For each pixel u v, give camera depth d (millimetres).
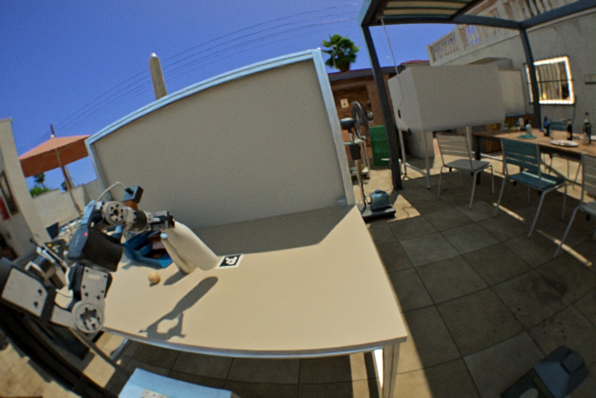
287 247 796
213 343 407
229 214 1142
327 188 1064
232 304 540
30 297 138
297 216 1061
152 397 396
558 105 2646
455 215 1955
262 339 410
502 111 2262
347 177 1008
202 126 984
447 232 1733
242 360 969
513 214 1623
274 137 991
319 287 553
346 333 390
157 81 1783
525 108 3664
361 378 764
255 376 858
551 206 1473
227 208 1130
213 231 1091
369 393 674
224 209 1134
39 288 157
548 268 911
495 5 2953
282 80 898
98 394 218
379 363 669
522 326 679
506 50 3469
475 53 4652
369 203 2518
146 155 1048
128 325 463
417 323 991
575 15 1215
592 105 1800
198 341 414
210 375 866
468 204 2079
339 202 1045
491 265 1186
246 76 894
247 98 932
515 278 989
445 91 2271
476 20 2015
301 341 391
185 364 936
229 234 1015
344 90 7291
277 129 977
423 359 767
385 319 400
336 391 721
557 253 927
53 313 161
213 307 535
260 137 994
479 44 4310
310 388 759
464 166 2037
